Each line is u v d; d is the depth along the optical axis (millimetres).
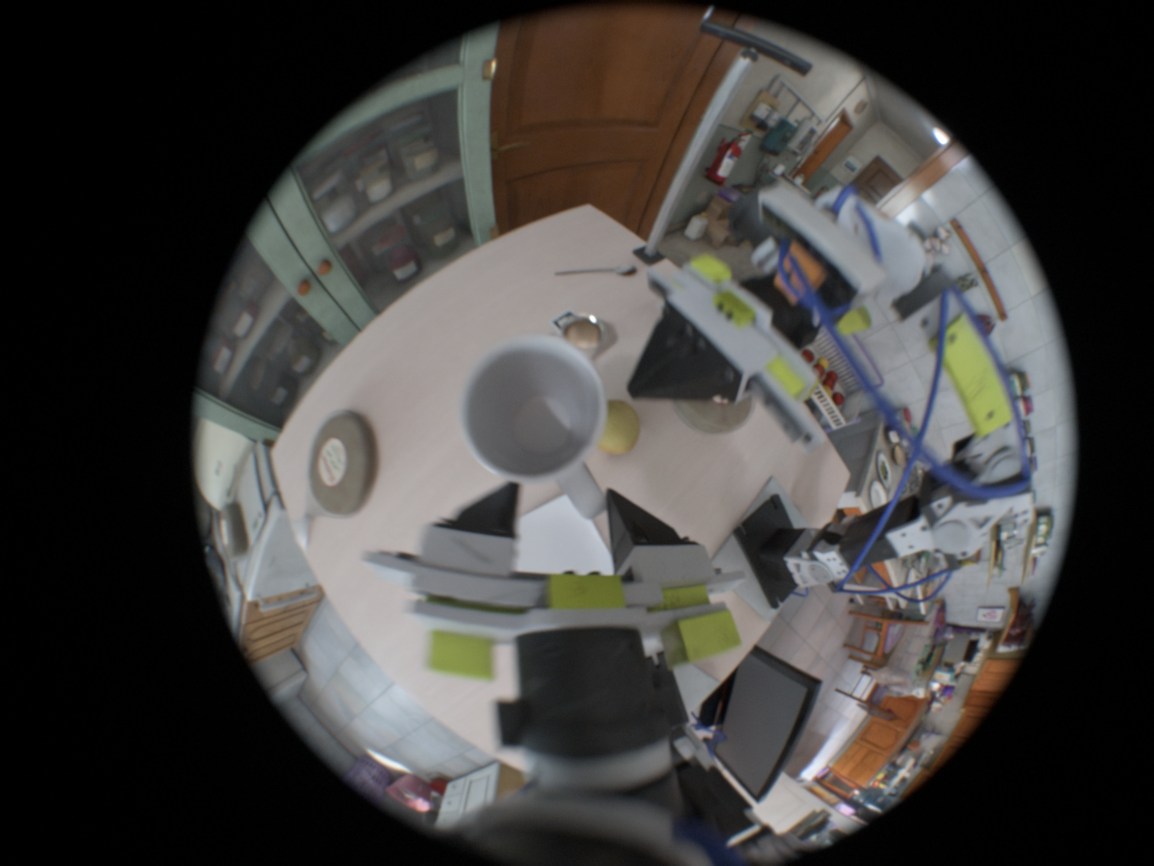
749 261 2087
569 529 390
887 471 824
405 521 325
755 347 153
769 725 735
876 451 843
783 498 495
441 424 374
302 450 264
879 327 787
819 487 546
